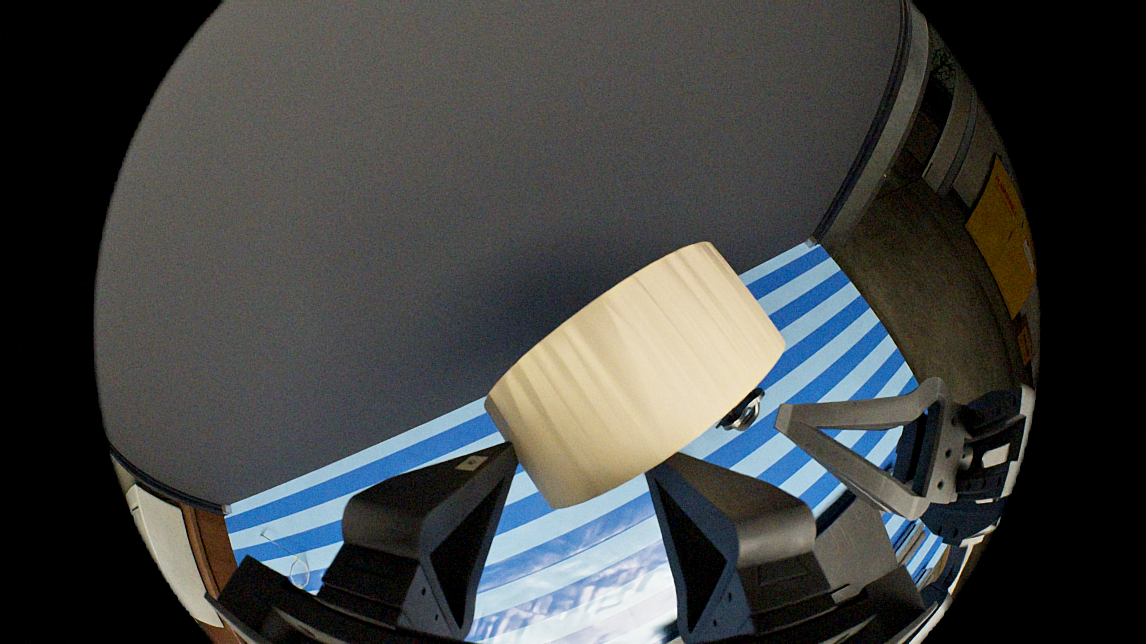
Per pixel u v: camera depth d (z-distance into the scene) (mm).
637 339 104
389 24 132
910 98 519
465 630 79
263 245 194
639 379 102
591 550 449
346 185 200
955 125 1302
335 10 107
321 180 187
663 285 109
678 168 334
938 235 1726
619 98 241
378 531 62
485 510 108
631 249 416
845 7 190
